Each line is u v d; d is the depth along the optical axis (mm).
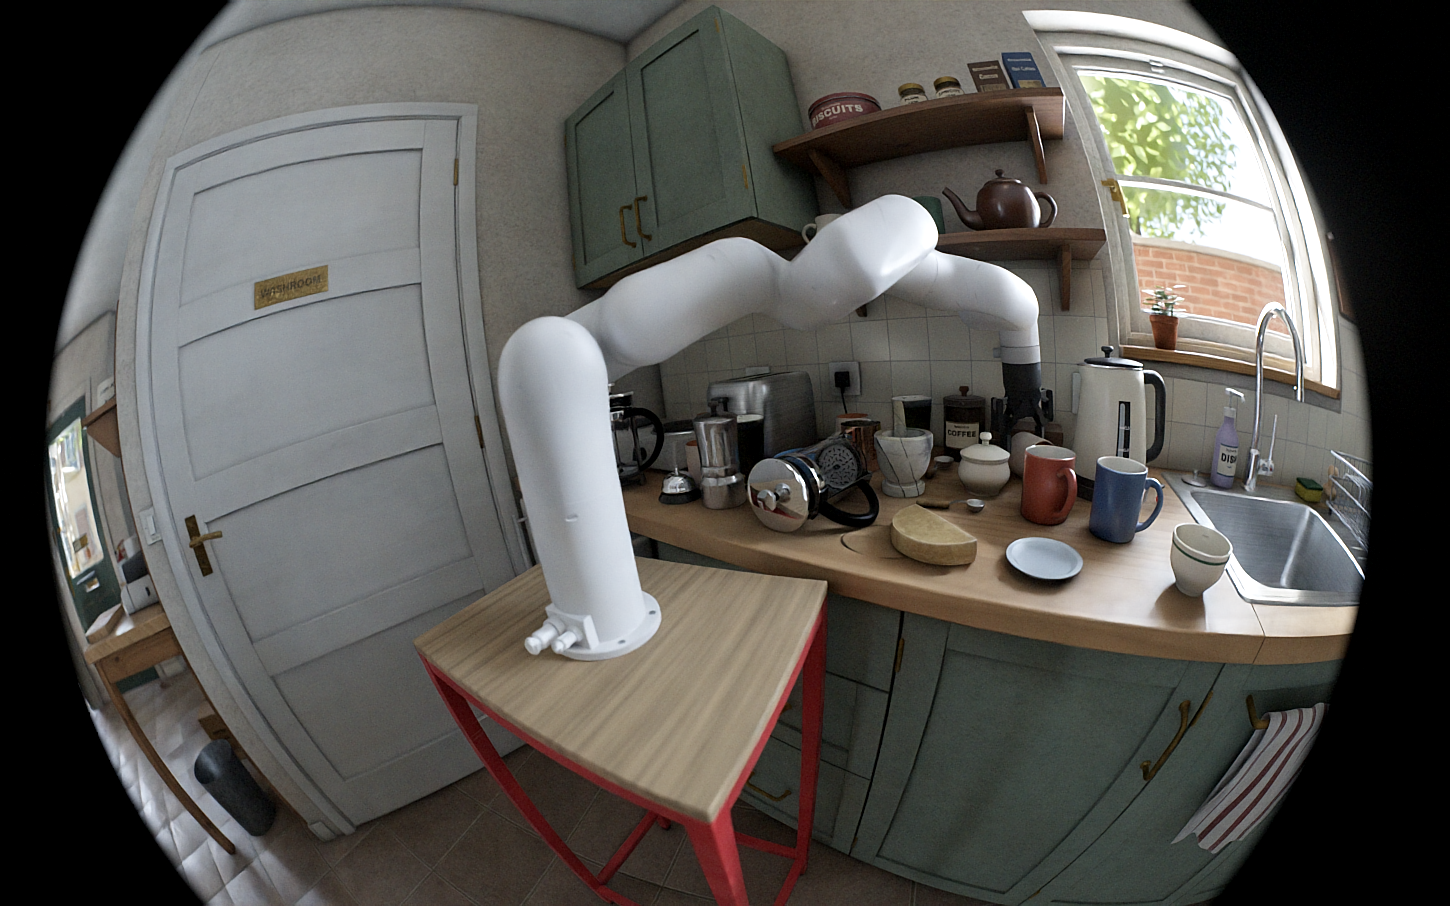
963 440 741
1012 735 366
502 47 784
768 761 732
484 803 890
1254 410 257
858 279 339
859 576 439
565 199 1115
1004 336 563
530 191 1023
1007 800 371
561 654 378
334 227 636
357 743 731
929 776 467
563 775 1042
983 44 452
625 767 243
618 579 379
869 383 975
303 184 521
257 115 287
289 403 637
